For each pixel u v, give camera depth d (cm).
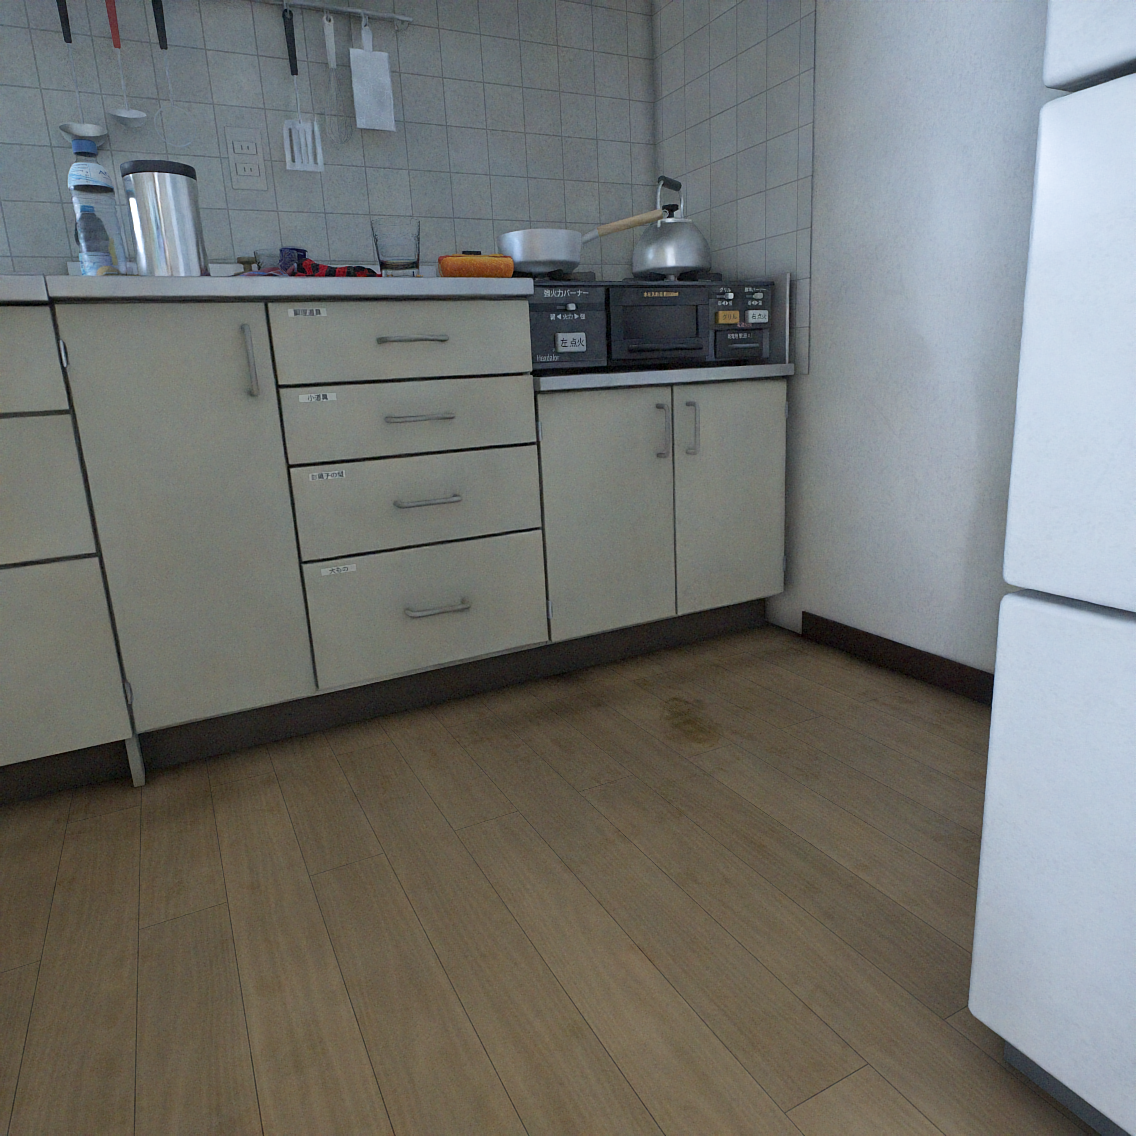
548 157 211.4
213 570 139.0
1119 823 61.1
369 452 147.5
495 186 206.4
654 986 89.9
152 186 125.4
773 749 143.2
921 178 152.8
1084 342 58.0
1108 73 55.3
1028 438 62.8
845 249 171.5
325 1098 78.0
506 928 100.6
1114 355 56.4
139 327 127.2
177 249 128.4
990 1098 74.4
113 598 132.7
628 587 179.6
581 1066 80.1
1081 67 55.5
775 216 187.8
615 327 169.3
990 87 138.3
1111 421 57.2
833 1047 80.8
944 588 162.2
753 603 207.5
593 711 163.0
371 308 142.9
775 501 194.8
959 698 160.2
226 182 178.6
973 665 158.9
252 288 131.6
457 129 199.4
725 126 198.3
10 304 121.8
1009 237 139.4
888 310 164.1
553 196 214.0
